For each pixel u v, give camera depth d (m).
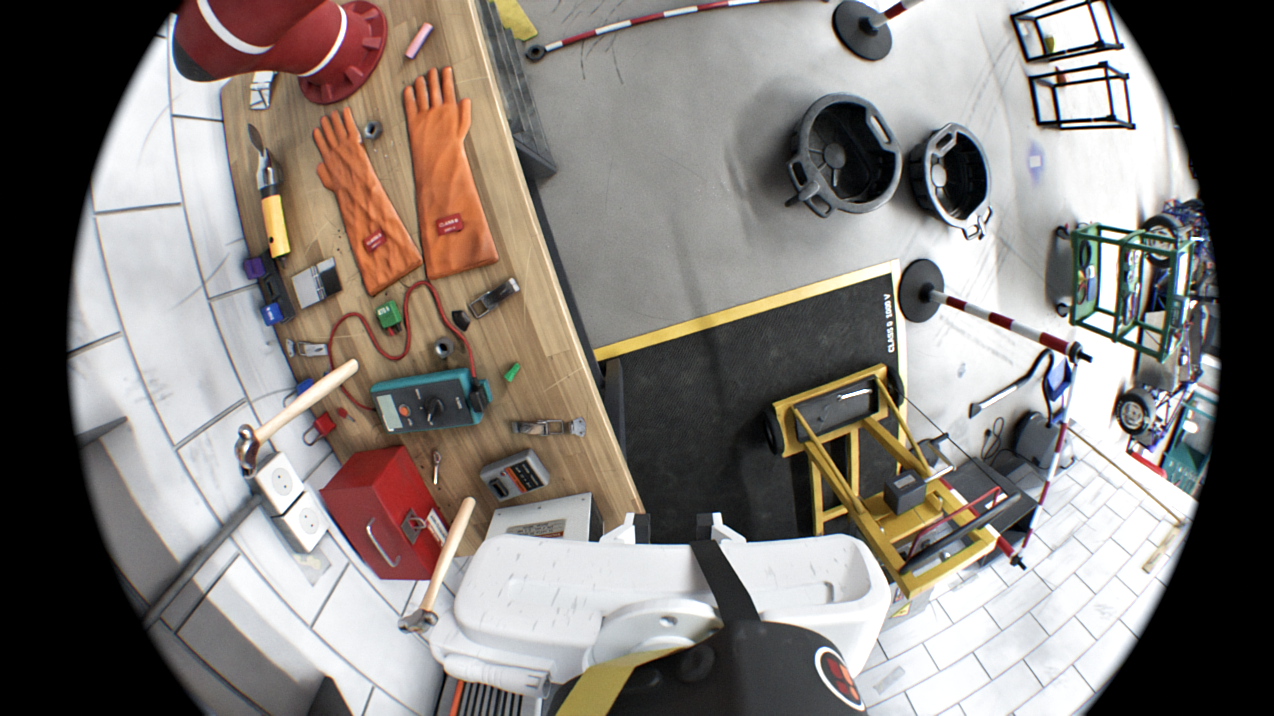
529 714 0.589
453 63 0.507
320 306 0.610
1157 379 1.686
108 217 0.224
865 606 0.120
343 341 0.635
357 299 0.614
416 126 0.526
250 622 0.334
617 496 0.768
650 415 1.674
